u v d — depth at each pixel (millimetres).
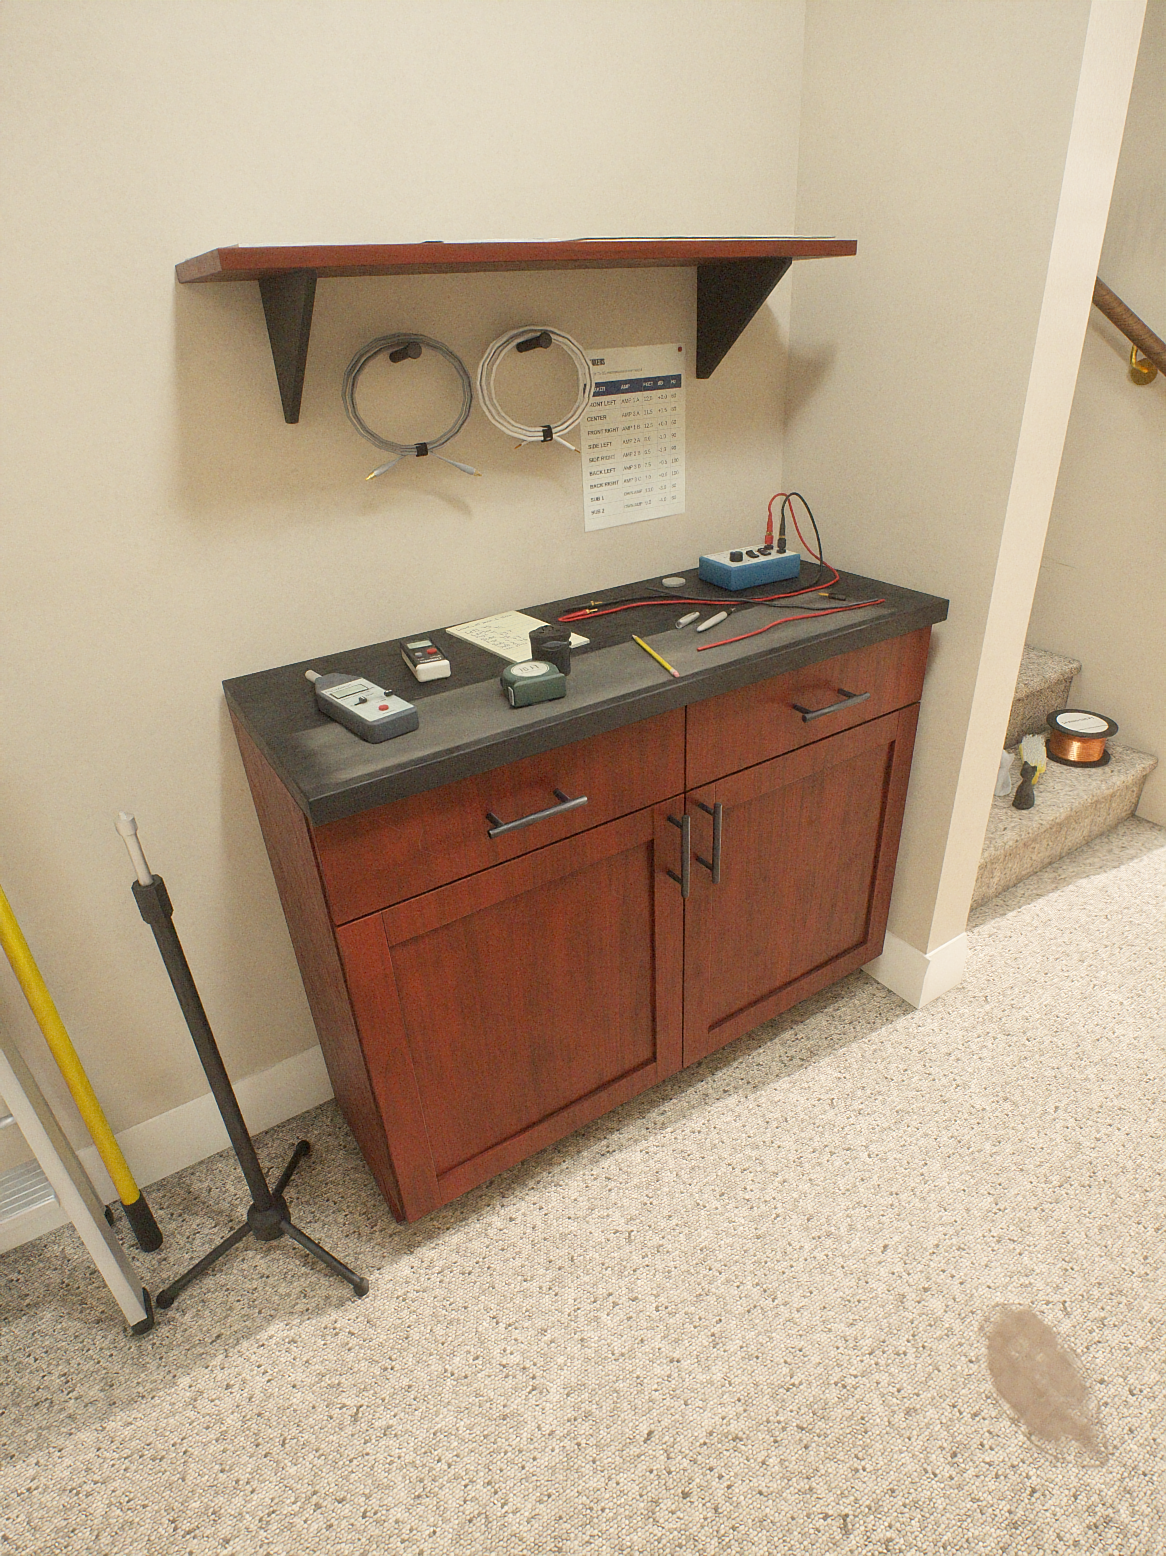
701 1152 1473
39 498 1022
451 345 1218
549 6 1115
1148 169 1863
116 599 1110
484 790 1041
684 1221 1362
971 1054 1631
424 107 1083
